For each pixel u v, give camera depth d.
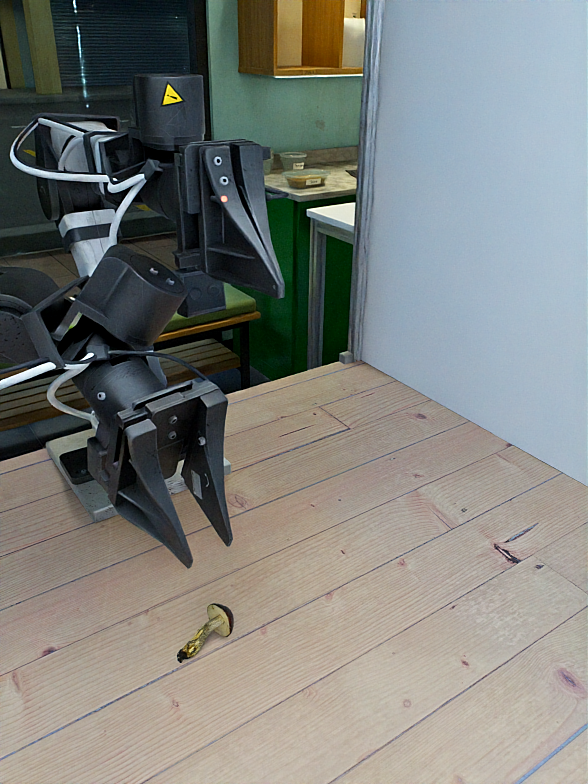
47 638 0.686
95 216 0.858
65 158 0.759
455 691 0.636
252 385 3.017
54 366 0.513
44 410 2.503
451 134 0.964
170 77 0.547
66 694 0.628
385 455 0.991
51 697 0.625
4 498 0.890
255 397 1.145
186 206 0.526
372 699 0.627
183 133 0.570
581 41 0.774
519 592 0.750
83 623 0.704
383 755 0.578
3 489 0.907
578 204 0.830
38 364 0.525
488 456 0.992
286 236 2.652
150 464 0.488
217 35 2.654
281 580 0.762
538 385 0.952
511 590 0.752
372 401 1.137
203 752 0.579
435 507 0.883
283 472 0.950
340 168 3.022
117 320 0.525
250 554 0.800
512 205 0.910
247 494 0.904
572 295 0.870
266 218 0.518
